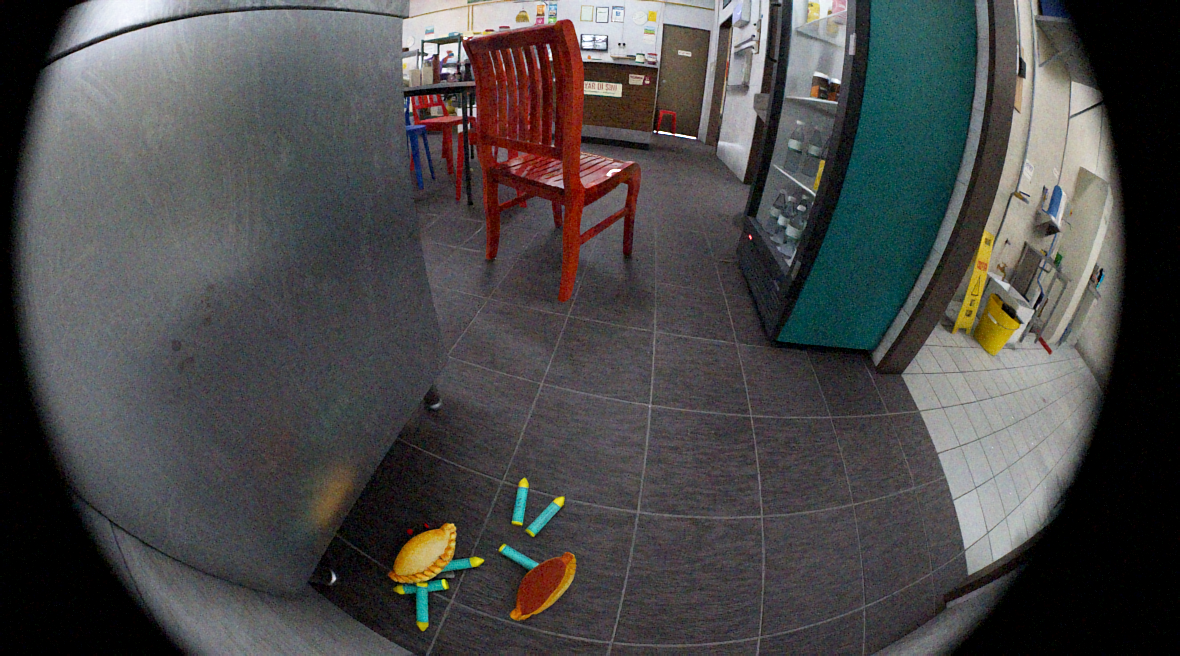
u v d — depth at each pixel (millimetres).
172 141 106
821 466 527
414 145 2001
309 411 292
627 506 522
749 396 768
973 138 360
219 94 140
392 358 476
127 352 67
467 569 377
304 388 288
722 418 712
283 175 242
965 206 425
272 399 236
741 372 851
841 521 374
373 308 422
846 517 377
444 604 300
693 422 709
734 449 625
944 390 584
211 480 122
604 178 1067
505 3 4968
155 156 92
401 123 413
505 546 421
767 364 871
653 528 473
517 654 228
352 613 219
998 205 705
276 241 246
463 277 1234
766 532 417
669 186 2480
